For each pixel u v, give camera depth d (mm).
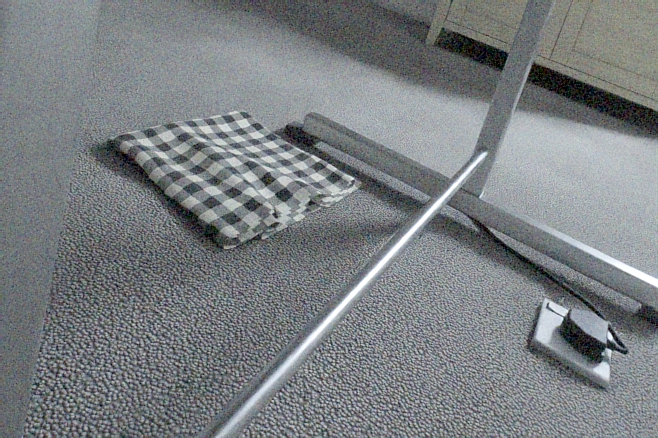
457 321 592
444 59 1783
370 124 1052
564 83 2020
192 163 703
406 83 1389
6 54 90
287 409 432
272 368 316
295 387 452
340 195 756
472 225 802
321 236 662
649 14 1646
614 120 1707
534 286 701
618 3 1677
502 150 1141
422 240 722
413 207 798
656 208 1098
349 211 734
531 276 721
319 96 1110
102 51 987
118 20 1170
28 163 102
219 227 598
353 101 1144
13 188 101
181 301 501
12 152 98
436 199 575
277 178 720
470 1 1859
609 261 723
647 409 554
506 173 1029
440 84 1479
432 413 470
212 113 887
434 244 722
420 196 837
